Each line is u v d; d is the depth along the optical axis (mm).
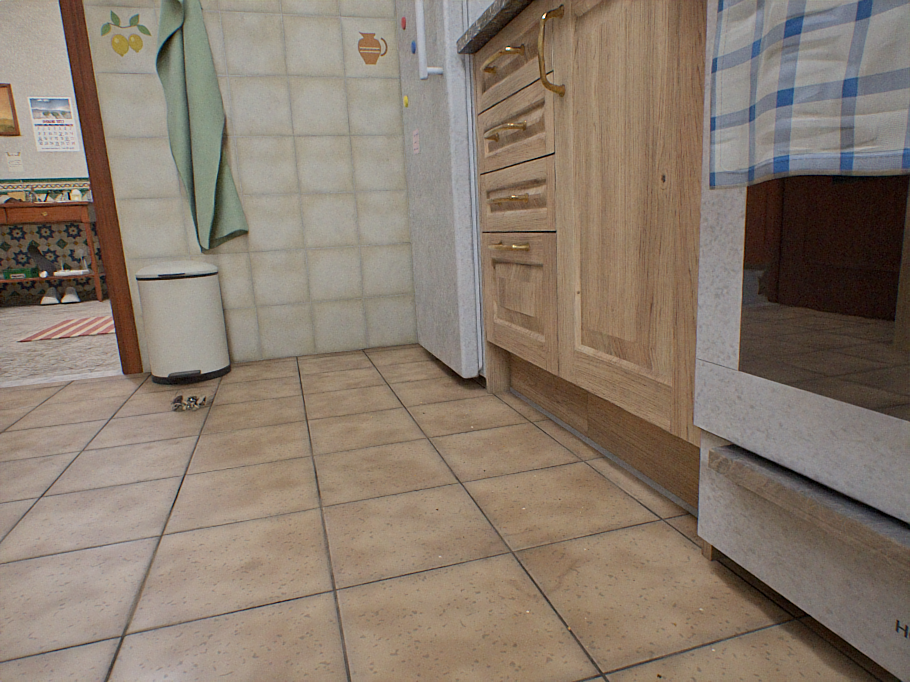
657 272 842
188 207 2062
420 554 849
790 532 618
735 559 703
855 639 556
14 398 1844
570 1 987
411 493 1045
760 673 599
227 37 2003
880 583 526
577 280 1075
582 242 1049
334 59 2112
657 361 870
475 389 1679
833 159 438
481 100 1436
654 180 824
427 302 1945
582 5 954
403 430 1371
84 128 1922
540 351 1259
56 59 4652
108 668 655
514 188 1319
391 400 1616
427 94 1674
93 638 705
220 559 863
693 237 758
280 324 2224
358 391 1721
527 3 1140
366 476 1128
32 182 4754
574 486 1040
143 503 1060
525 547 854
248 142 2080
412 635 681
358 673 627
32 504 1081
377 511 985
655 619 687
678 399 823
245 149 2081
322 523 957
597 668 619
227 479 1146
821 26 431
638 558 811
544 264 1193
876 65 397
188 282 1869
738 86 520
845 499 542
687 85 738
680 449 937
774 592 725
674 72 769
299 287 2220
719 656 625
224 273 2135
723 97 533
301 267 2209
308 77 2098
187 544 910
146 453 1308
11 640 709
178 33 1881
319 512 992
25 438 1454
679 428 828
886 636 526
